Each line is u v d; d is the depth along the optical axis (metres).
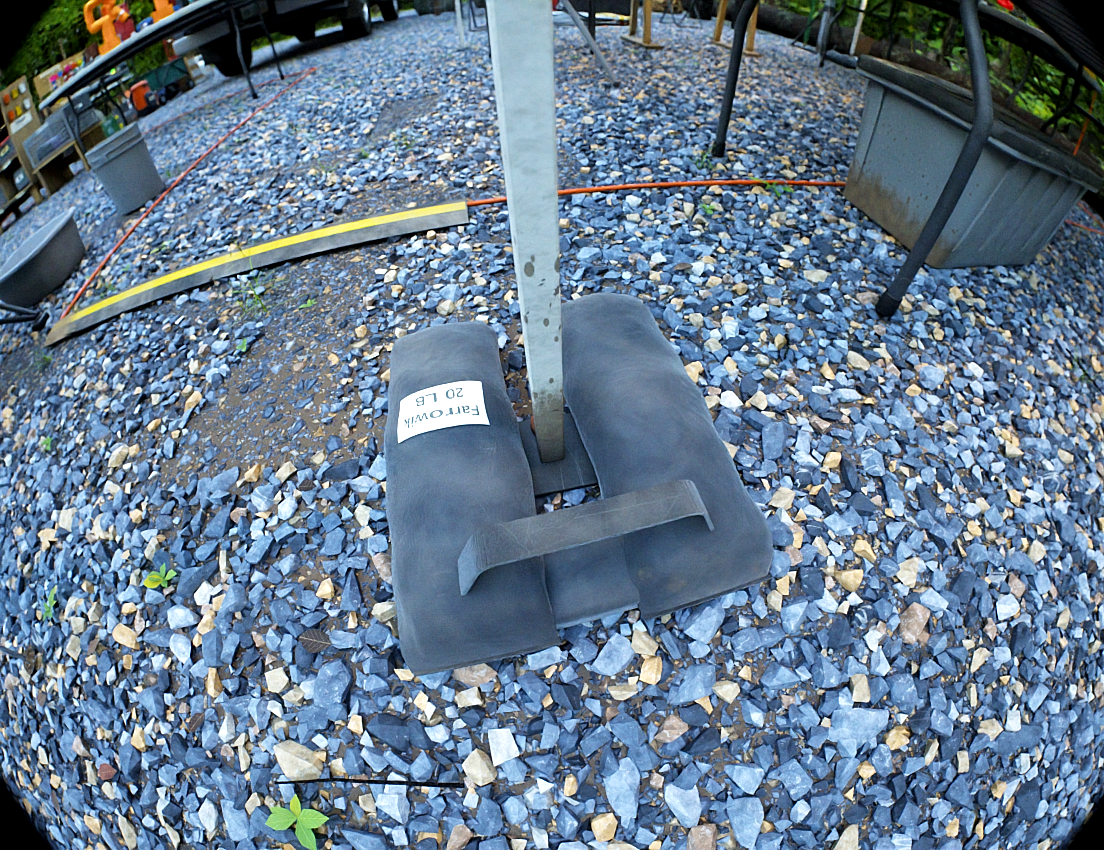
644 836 0.241
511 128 0.170
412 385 0.375
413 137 1.067
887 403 0.467
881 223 0.720
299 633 0.332
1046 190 0.474
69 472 0.432
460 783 0.259
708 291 0.589
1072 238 0.885
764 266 0.636
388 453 0.357
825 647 0.315
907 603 0.328
